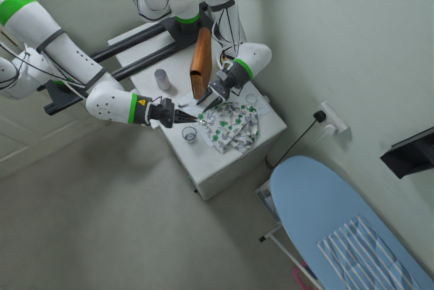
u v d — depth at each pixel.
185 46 1.376
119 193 1.928
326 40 0.862
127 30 1.472
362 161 1.040
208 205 1.903
